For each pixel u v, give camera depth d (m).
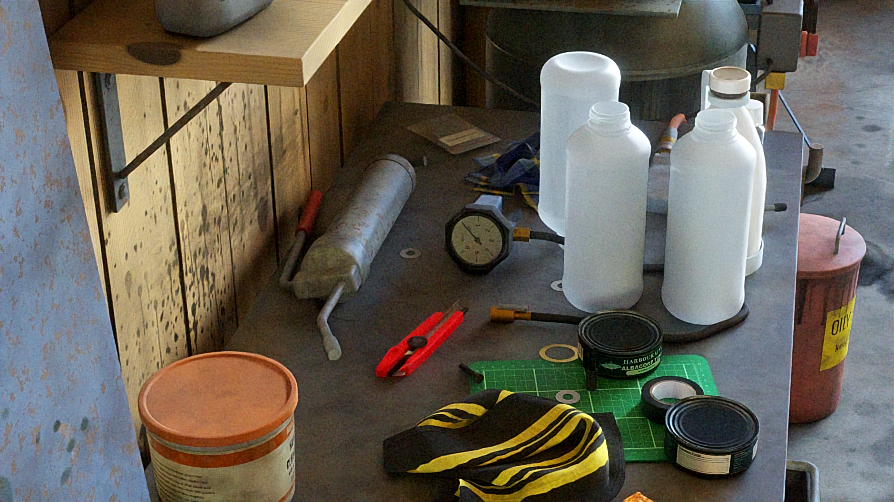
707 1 2.286
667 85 2.251
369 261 1.692
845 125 4.258
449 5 2.693
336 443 1.466
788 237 1.816
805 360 2.946
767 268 1.752
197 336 1.623
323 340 1.525
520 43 2.297
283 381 1.370
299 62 1.182
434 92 2.646
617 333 1.571
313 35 1.223
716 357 1.591
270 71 1.190
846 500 2.810
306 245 1.812
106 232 1.376
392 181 1.830
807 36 2.208
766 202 1.896
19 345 1.043
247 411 1.330
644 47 2.234
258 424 1.313
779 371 1.567
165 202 1.505
